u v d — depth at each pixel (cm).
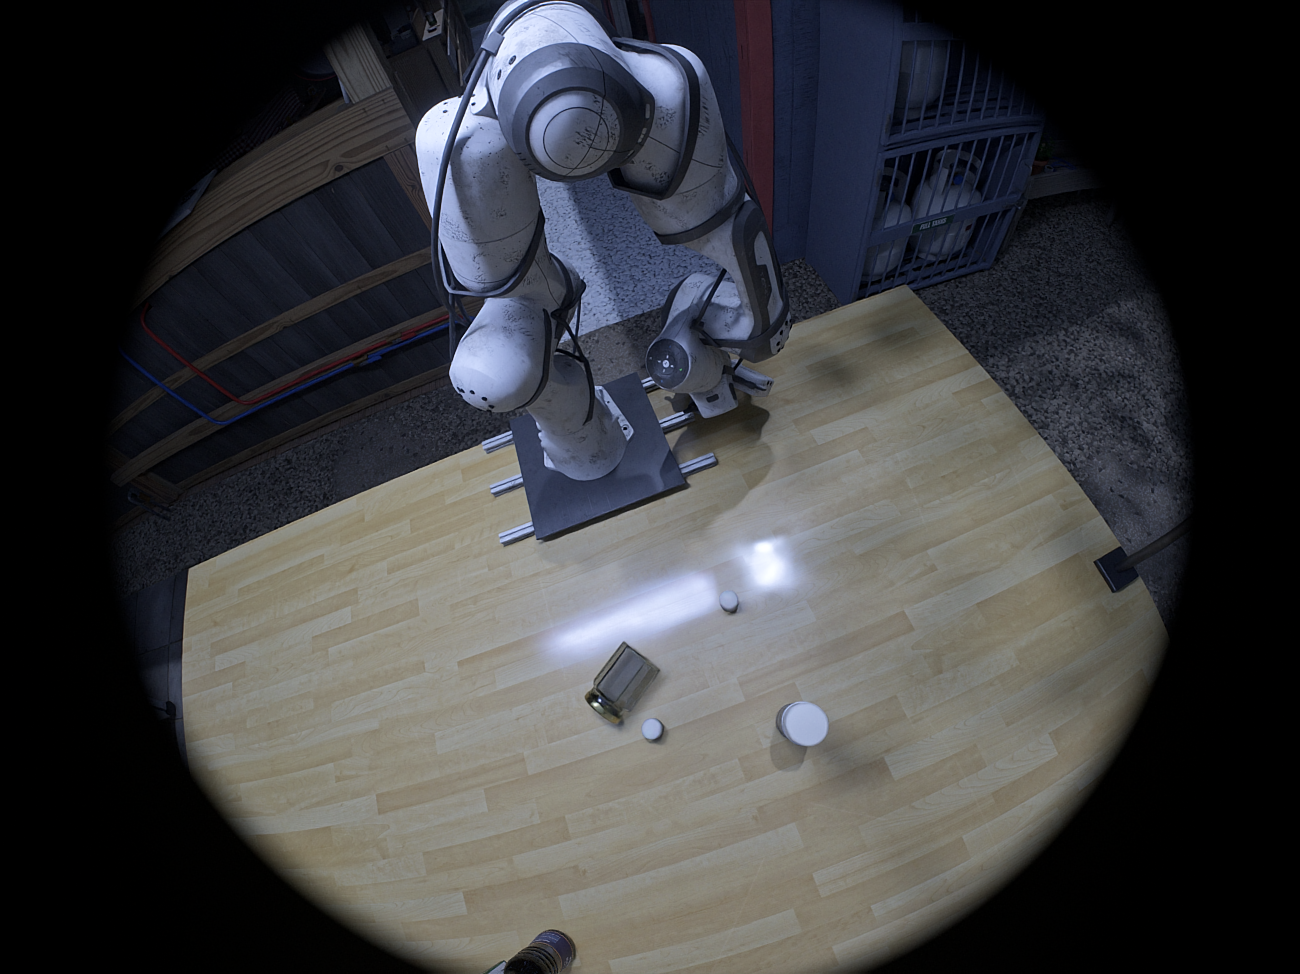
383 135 137.3
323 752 77.3
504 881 63.7
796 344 99.0
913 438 84.4
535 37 29.7
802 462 86.4
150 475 223.5
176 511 240.0
